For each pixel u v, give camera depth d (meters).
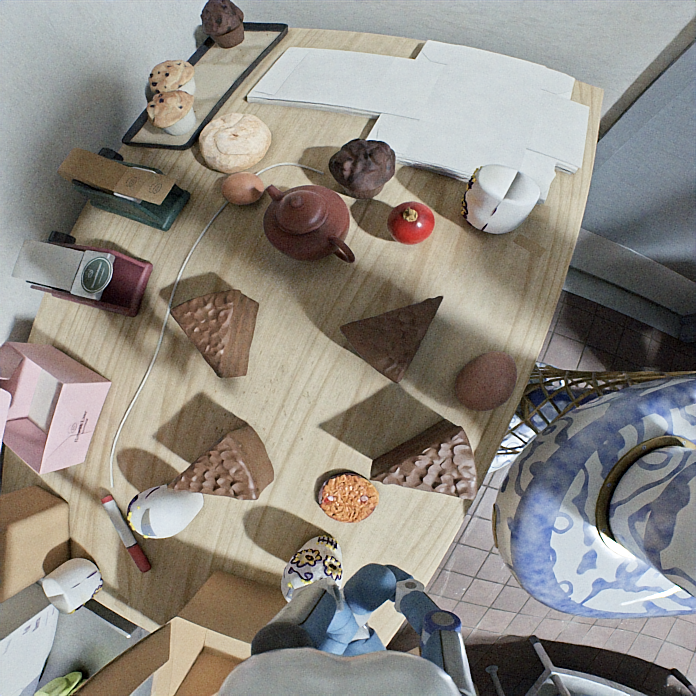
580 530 0.264
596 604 0.258
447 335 0.345
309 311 0.360
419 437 0.324
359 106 0.349
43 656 0.376
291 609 0.091
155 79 0.331
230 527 0.360
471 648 1.159
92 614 0.380
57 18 0.260
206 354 0.300
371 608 0.121
